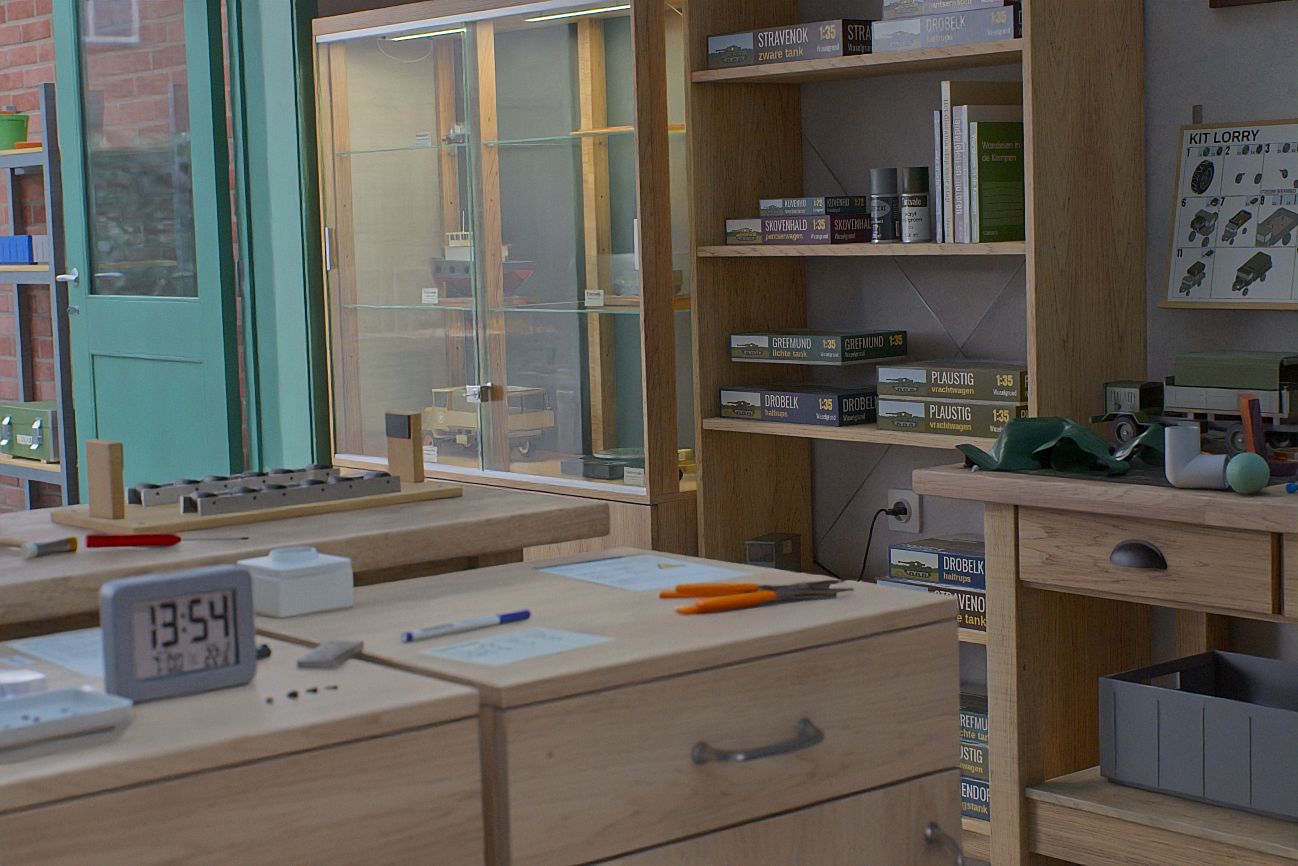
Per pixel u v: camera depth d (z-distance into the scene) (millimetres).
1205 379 3671
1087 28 3897
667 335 4536
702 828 2042
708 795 2045
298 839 1773
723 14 4528
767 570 2438
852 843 2166
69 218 6317
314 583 2261
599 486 4654
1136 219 4008
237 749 1735
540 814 1924
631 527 4583
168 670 1884
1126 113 3975
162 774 1695
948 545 4188
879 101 4526
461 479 5033
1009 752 3611
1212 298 3872
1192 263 3910
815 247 4254
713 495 4577
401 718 1829
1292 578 3171
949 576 4102
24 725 1719
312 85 5394
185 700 1871
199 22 5601
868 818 2178
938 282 4444
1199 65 3928
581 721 1947
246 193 5575
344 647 2036
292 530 2507
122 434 6176
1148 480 3404
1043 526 3514
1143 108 4004
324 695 1873
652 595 2304
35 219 7576
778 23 4623
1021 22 3890
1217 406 3651
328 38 5305
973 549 4131
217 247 5624
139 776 1683
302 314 5435
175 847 1705
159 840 1696
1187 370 3697
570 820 1945
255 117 5527
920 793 2223
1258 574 3214
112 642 1849
